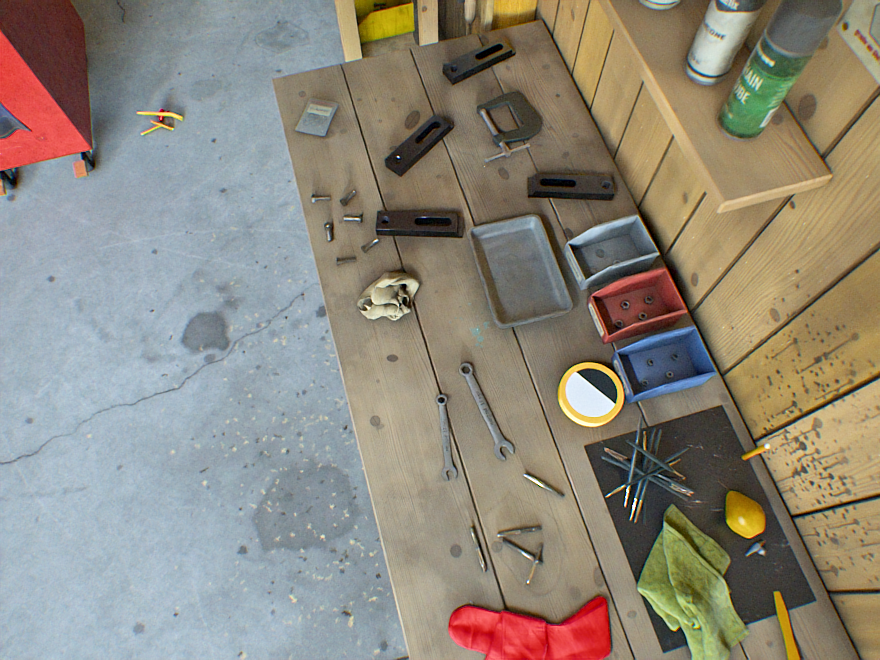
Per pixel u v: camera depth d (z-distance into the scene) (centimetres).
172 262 236.6
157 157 256.8
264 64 277.0
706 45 85.6
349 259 135.8
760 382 114.0
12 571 192.6
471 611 107.8
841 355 92.1
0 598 189.4
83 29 266.9
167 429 210.4
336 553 193.9
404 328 130.3
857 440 93.2
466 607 108.1
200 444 208.2
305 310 227.8
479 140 150.0
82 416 212.5
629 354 126.7
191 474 204.2
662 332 129.3
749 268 108.3
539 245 137.4
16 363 220.6
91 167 250.3
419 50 162.1
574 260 132.1
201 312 227.9
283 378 217.3
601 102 146.8
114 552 194.6
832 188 85.4
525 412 122.7
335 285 134.5
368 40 239.8
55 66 225.8
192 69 276.3
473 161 147.5
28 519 198.9
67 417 212.4
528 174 145.8
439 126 150.1
